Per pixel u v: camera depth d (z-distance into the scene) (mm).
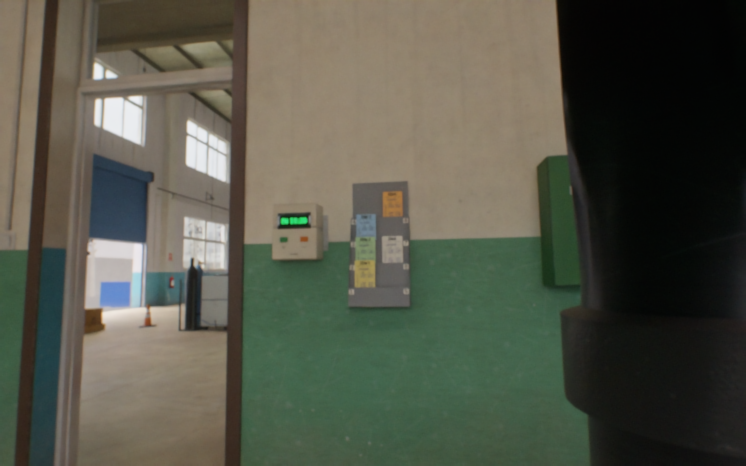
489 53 1821
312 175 1883
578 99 57
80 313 2217
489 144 1784
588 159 55
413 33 1879
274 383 1816
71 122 2227
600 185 54
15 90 2136
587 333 52
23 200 2085
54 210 2112
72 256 2177
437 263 1766
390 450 1720
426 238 1783
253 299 1865
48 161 2086
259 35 1987
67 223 2186
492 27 1830
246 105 1962
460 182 1786
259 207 1904
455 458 1681
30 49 2166
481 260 1741
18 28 2190
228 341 1848
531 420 1655
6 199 2100
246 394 1828
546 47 1788
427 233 1784
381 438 1730
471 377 1703
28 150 2109
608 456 52
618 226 51
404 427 1721
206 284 8018
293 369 1810
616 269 51
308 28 1955
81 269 2217
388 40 1893
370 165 1849
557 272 1532
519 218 1737
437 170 1805
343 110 1891
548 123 1757
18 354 2005
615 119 52
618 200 51
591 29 56
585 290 57
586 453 1615
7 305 2039
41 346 2023
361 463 1732
